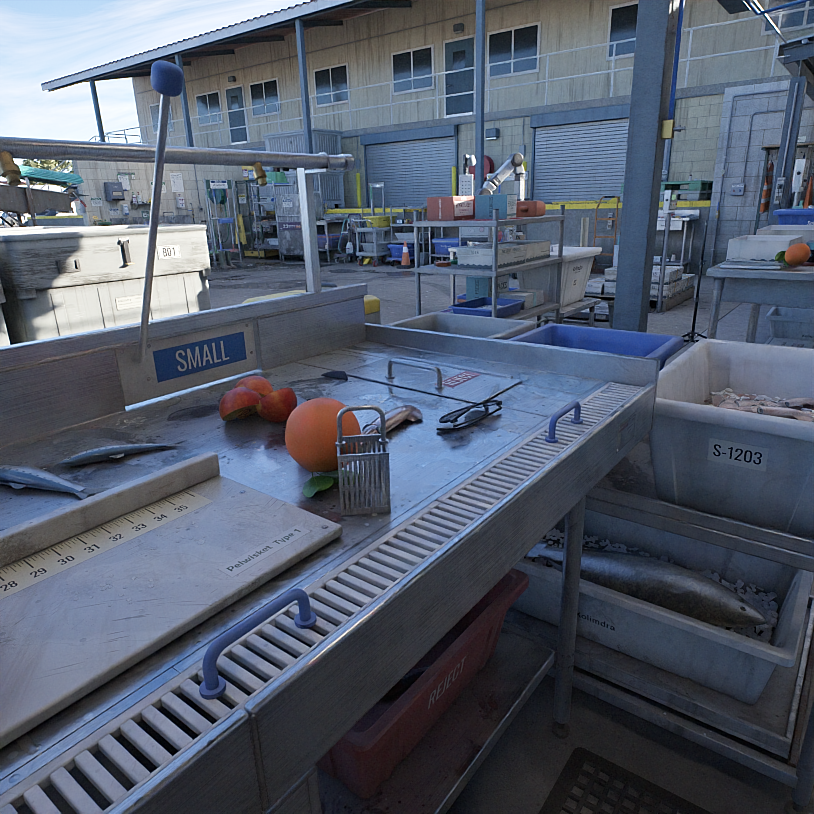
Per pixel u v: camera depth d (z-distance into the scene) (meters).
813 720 1.154
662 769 1.349
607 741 1.422
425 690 1.007
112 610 0.518
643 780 1.319
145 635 0.488
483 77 12.483
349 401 1.080
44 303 3.725
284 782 0.456
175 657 0.485
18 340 3.871
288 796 0.461
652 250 3.026
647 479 1.380
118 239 3.983
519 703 1.234
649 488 1.337
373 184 12.717
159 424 0.983
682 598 1.527
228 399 0.954
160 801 0.365
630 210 2.943
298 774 0.468
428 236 12.092
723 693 1.387
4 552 0.579
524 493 0.721
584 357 1.186
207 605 0.523
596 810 1.252
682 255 8.999
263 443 0.902
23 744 0.408
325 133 16.216
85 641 0.482
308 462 0.740
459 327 2.089
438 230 12.105
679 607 1.505
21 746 0.408
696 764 1.358
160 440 0.918
